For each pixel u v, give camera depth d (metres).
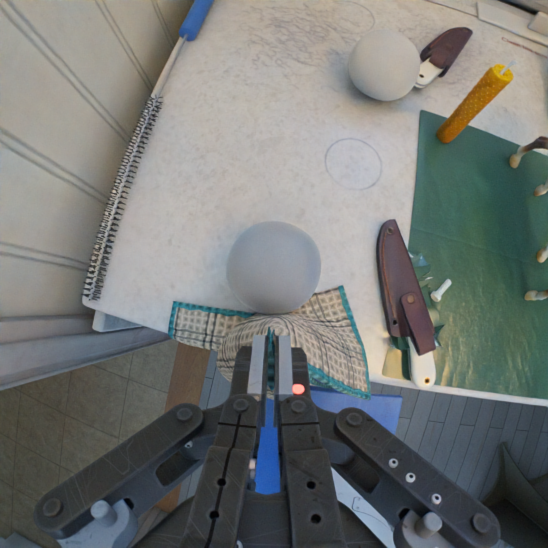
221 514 0.056
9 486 1.121
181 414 0.088
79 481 0.064
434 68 0.253
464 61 0.270
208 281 0.257
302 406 0.092
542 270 0.236
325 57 0.279
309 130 0.268
